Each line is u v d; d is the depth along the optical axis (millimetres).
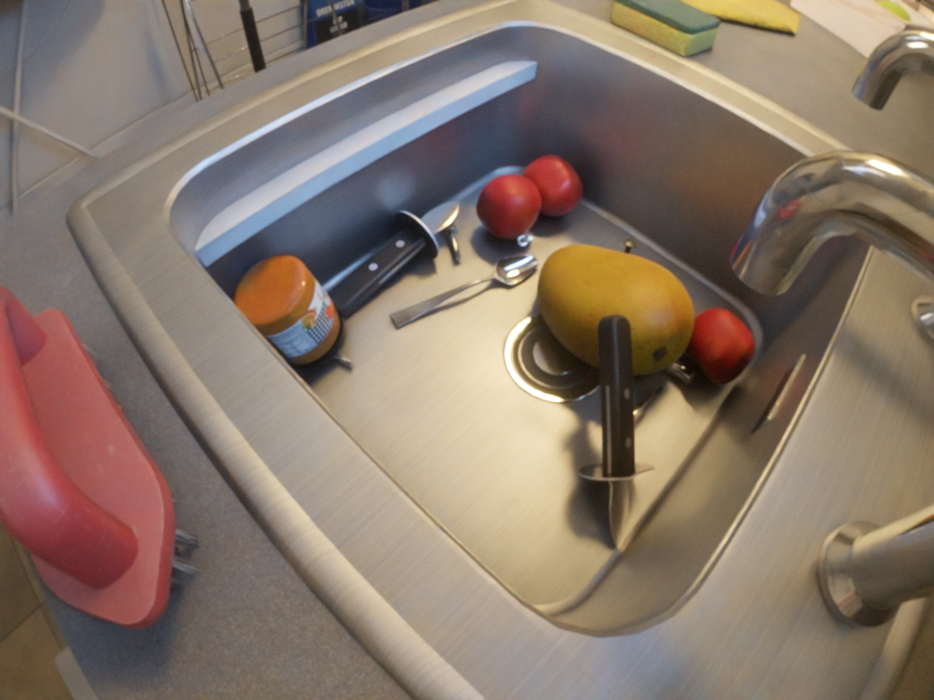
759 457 228
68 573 129
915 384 229
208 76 1859
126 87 1616
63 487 124
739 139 381
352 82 365
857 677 154
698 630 169
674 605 177
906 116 413
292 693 157
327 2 1887
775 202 115
